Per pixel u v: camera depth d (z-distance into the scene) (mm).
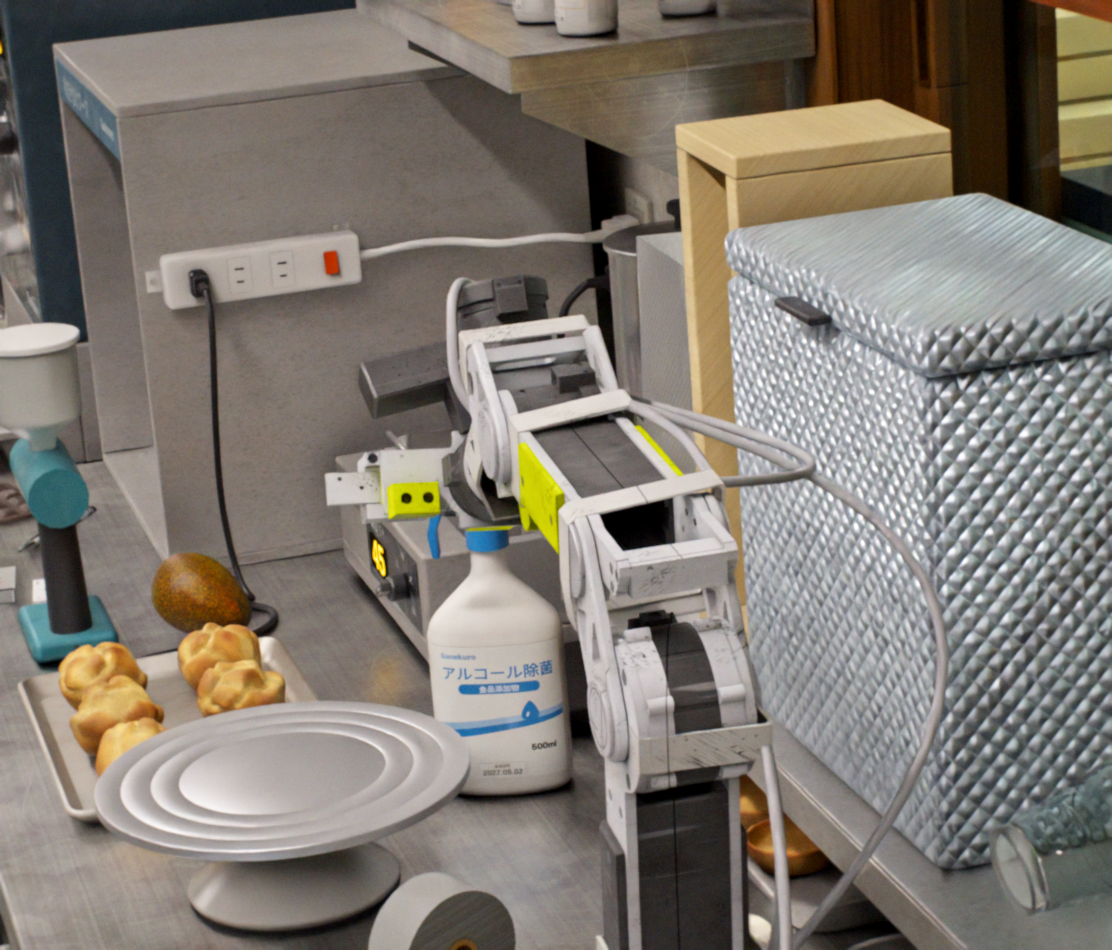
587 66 2384
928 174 2113
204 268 2891
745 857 1611
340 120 2919
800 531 2003
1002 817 1861
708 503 1575
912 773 1632
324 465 3006
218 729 2337
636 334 2504
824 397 1923
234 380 2956
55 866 2345
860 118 2171
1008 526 1809
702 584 1530
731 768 1547
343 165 2932
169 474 2962
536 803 2392
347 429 3003
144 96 2895
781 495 2027
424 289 2989
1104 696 1861
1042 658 1840
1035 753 1856
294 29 3230
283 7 3397
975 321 1777
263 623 2842
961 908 1814
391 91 2927
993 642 1826
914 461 1798
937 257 1933
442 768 2230
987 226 2005
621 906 1602
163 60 3095
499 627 2368
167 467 2960
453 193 2972
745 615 2273
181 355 2934
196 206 2900
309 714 2353
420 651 2702
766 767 1530
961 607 1813
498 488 1797
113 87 2958
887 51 2438
